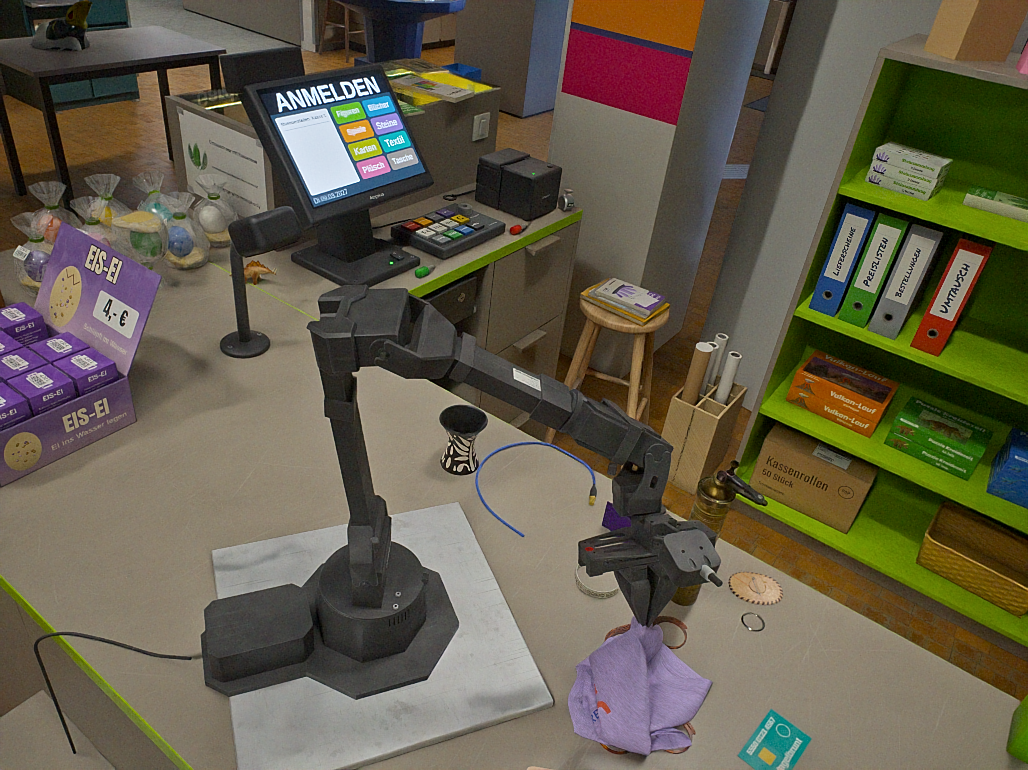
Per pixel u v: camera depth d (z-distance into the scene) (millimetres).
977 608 2290
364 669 906
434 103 2027
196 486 1147
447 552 1081
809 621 1065
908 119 2187
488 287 1978
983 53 1814
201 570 1022
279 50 1538
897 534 2519
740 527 2609
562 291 2335
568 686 940
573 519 1178
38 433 1116
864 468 2427
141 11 7952
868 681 995
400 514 1131
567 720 903
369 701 883
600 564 814
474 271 1975
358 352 695
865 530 2517
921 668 1021
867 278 2097
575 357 2555
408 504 1166
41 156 4555
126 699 865
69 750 1055
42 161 4496
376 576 855
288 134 1529
